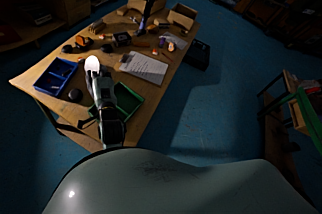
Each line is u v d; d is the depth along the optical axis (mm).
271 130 1975
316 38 4960
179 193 74
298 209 76
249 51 3562
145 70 995
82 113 750
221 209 65
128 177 84
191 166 114
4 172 1129
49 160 1256
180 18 1334
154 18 1392
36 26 1829
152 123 1780
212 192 72
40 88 700
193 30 1463
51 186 1154
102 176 83
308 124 1376
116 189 75
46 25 1896
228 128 2036
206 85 2328
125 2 3139
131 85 915
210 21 3760
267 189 77
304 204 79
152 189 77
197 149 1760
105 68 916
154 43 1172
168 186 80
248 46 3726
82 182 81
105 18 1212
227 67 2765
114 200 69
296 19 4659
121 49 1047
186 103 2049
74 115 731
